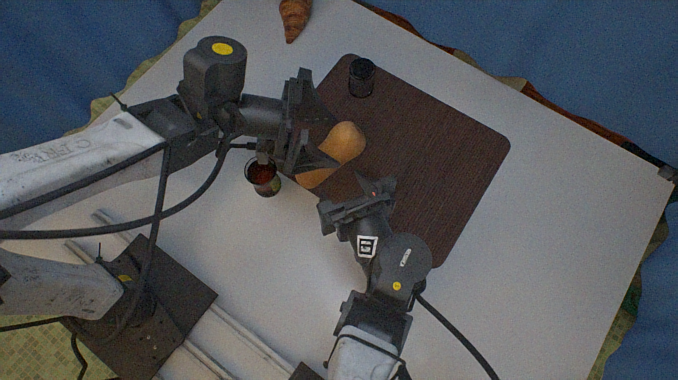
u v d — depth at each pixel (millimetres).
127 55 850
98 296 512
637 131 798
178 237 754
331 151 586
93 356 1500
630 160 807
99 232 323
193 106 474
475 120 838
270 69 888
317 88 867
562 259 737
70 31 705
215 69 439
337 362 377
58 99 755
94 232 321
